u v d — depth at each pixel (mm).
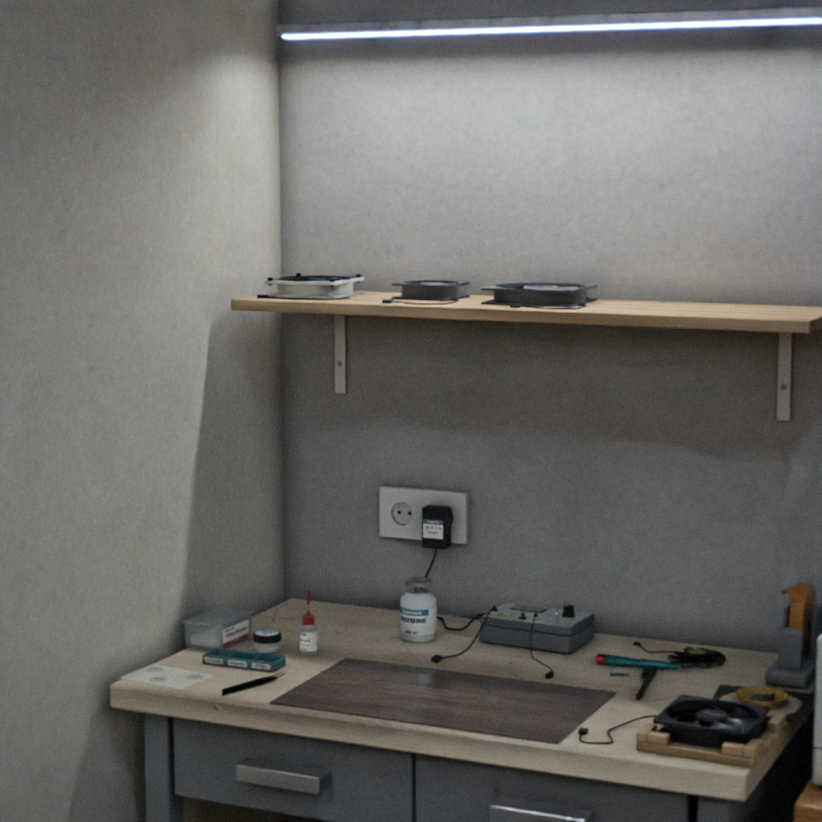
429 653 2680
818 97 2566
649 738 2234
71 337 2429
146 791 2573
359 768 2416
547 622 2691
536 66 2733
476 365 2839
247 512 2905
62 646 2452
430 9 2792
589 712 2389
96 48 2444
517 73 2747
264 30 2865
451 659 2649
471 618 2900
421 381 2882
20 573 2355
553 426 2799
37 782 2417
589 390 2766
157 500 2653
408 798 2391
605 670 2592
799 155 2587
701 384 2692
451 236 2828
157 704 2496
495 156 2780
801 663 2517
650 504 2750
